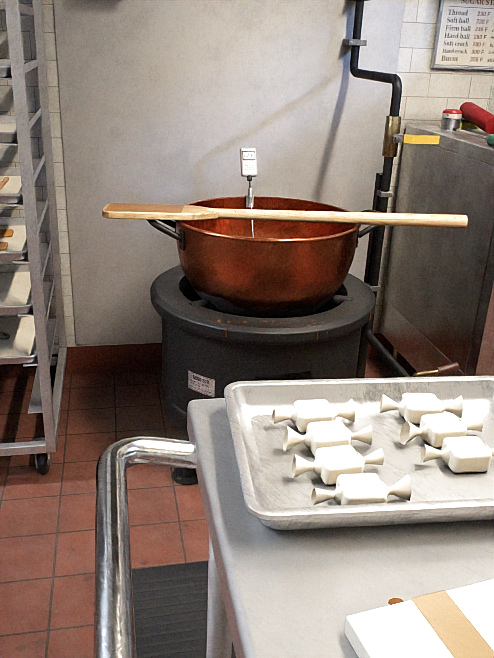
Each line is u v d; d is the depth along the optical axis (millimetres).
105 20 2023
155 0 2028
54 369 2333
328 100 2244
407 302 2366
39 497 1806
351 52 2150
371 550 416
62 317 2297
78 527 1703
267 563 402
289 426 538
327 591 383
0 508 1758
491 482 479
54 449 1796
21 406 2238
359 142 2320
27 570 1560
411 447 517
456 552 417
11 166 2140
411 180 2295
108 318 2400
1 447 1768
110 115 2132
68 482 1871
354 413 539
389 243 2498
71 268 2303
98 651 338
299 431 532
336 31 2162
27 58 2027
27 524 1705
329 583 389
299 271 1612
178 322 1672
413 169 2277
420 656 330
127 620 355
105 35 2039
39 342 1669
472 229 1922
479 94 2338
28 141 1481
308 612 369
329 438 493
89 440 2067
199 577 1553
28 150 1488
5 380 2399
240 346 1643
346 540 423
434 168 2130
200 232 1618
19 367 2414
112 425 2151
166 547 1649
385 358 1982
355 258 2491
